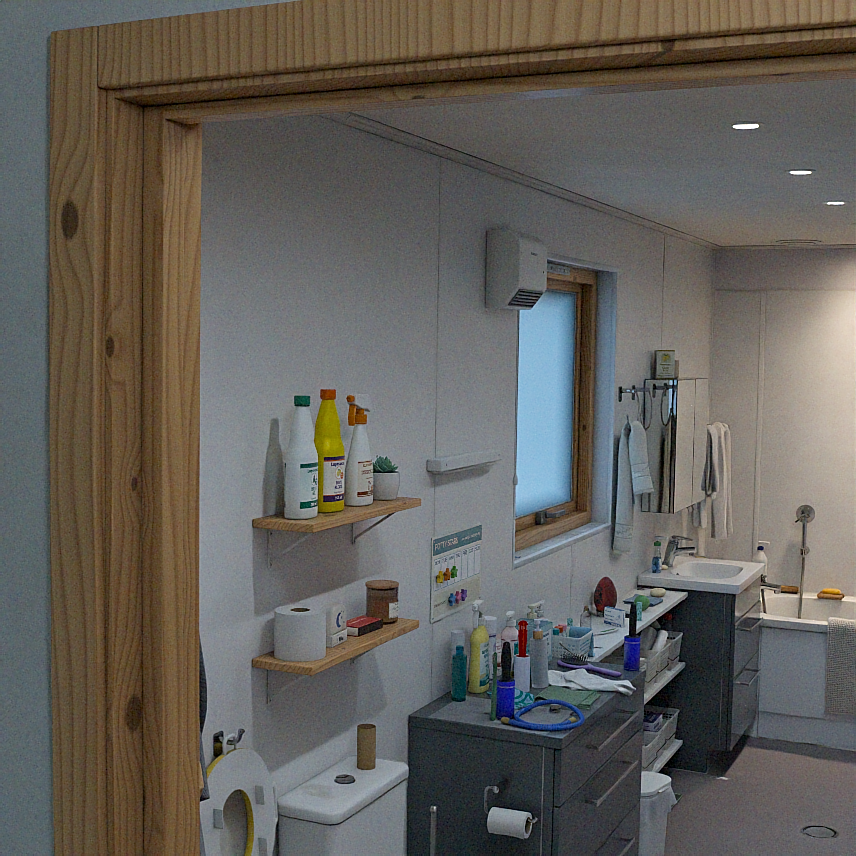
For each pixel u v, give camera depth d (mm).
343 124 2941
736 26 918
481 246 3719
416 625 3073
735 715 5359
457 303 3580
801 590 6296
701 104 2706
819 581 6353
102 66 1163
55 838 1239
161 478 1232
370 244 3090
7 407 1255
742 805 4979
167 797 1259
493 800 3310
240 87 1122
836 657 5639
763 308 6396
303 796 2794
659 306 5572
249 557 2660
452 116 2911
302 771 2900
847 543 6285
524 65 1016
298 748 2879
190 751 1311
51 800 1260
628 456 5011
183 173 1239
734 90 2550
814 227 5355
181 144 1234
